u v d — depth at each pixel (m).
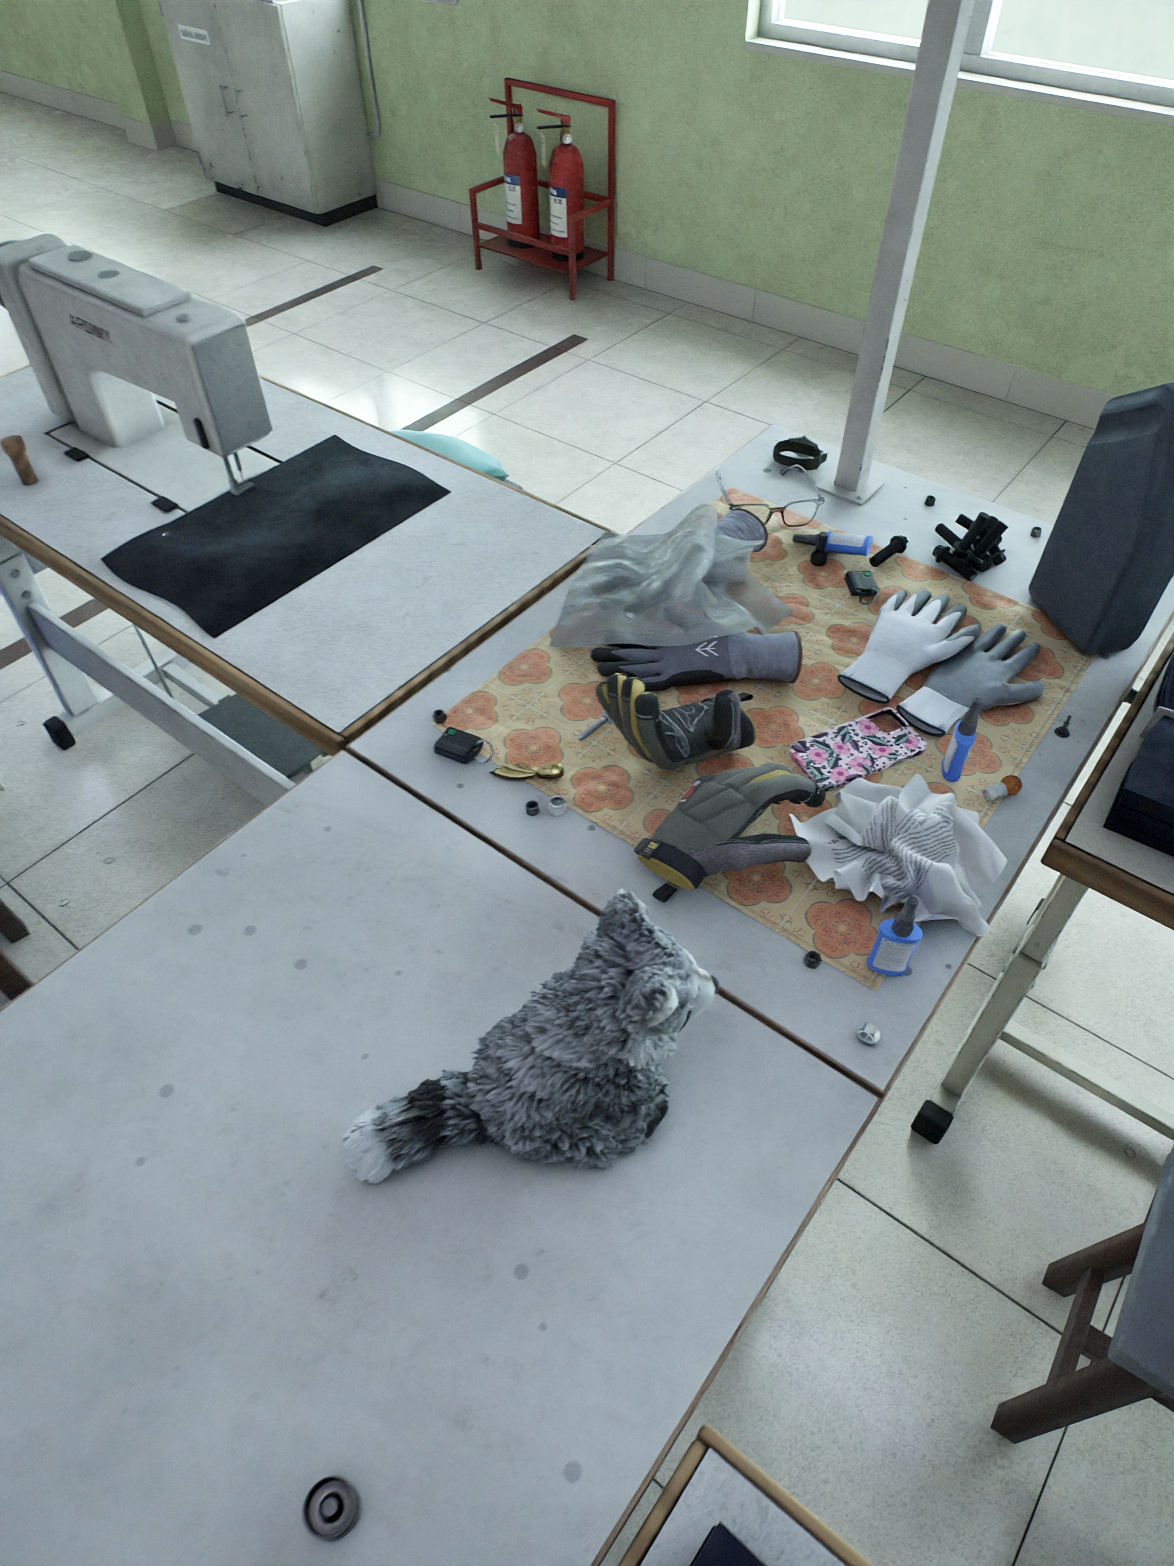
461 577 1.370
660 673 1.211
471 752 1.137
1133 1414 1.336
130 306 1.327
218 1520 0.657
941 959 0.958
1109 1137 1.598
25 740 2.199
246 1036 0.899
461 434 3.120
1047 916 1.231
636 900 0.765
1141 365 2.975
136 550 1.397
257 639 1.279
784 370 3.427
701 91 3.306
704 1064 0.883
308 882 1.017
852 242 3.294
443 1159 0.824
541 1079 0.765
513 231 3.882
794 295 3.533
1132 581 1.170
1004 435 3.132
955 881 0.953
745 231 3.504
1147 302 2.868
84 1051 0.887
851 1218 1.512
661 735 1.018
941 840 0.979
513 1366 0.720
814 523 1.462
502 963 0.953
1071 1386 1.168
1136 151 2.674
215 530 1.442
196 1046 0.892
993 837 1.061
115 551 1.401
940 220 3.084
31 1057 0.883
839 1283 1.449
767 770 1.006
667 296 3.850
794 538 1.424
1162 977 1.801
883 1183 1.548
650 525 1.458
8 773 2.130
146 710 1.854
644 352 3.517
